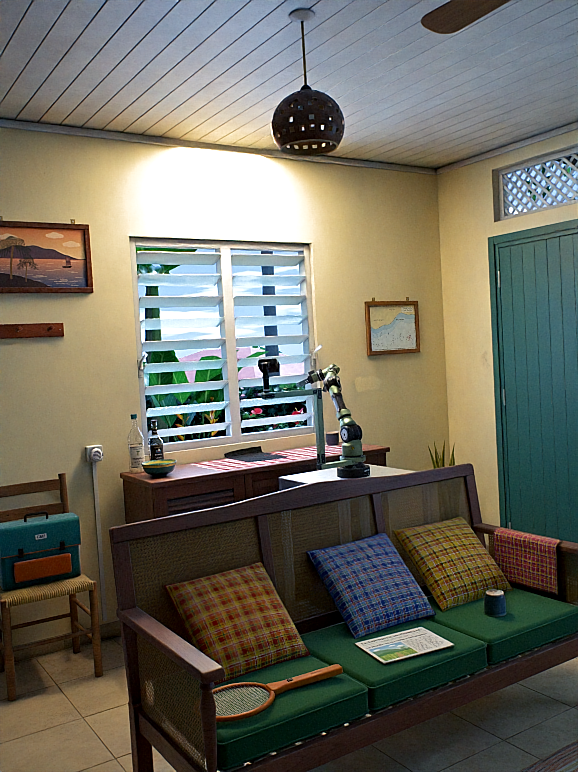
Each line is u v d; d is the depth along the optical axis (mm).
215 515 2757
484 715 2939
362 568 2905
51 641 3394
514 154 4669
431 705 2484
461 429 5228
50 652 3819
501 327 4858
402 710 2415
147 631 2323
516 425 4814
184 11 2636
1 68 3046
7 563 3411
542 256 4549
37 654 3784
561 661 2848
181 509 3733
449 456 5340
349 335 4845
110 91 3374
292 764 2186
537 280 4593
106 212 3963
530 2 2719
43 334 3776
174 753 2248
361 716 2362
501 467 4928
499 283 4833
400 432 5088
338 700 2309
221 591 2618
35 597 3343
